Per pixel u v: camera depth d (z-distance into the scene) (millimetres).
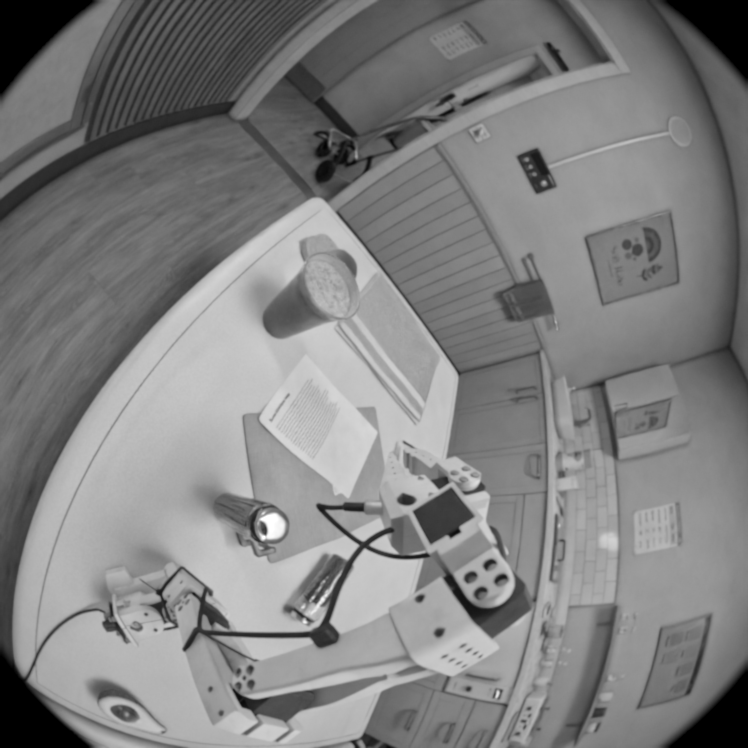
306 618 302
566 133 913
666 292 1263
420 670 88
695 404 1293
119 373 256
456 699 760
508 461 1641
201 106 925
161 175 877
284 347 448
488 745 445
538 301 1659
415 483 183
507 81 2904
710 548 682
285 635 100
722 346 1223
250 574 306
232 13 359
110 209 691
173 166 925
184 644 103
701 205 736
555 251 1445
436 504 143
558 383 1865
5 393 341
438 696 814
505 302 1826
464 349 2254
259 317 423
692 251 970
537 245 1463
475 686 781
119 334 731
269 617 297
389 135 3231
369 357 589
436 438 742
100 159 604
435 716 716
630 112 630
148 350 286
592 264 1400
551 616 1101
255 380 395
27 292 423
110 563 175
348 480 479
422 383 726
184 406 307
